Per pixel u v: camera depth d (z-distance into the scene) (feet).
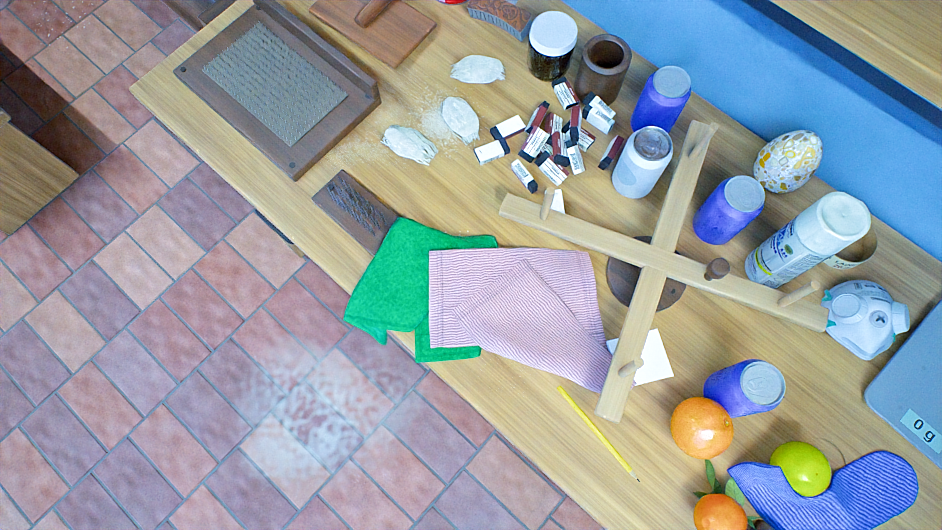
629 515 2.660
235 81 3.299
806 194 3.131
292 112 3.233
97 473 5.191
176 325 5.591
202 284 5.713
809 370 2.848
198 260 5.798
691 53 3.169
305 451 5.224
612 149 3.131
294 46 3.378
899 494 2.659
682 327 2.920
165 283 5.720
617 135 3.155
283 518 5.057
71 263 5.796
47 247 5.853
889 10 1.657
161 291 5.696
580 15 3.505
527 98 3.335
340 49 3.454
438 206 3.138
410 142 3.168
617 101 3.321
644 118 3.064
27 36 6.636
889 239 3.047
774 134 3.182
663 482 2.701
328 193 3.105
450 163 3.216
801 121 2.995
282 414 5.324
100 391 5.410
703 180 3.164
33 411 5.371
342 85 3.293
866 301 2.776
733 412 2.604
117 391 5.407
